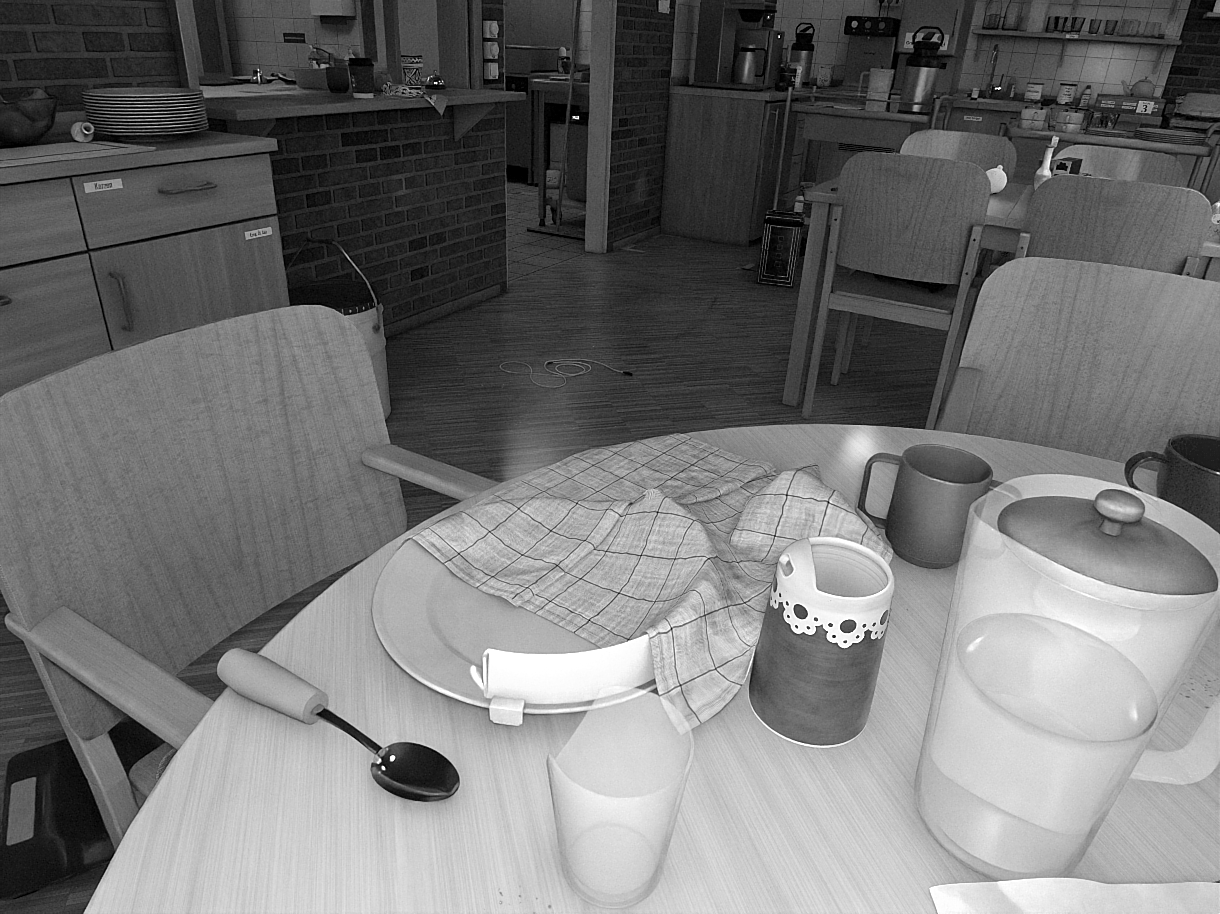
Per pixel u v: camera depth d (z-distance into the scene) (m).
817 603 0.493
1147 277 1.215
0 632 1.642
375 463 0.975
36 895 1.147
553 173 6.635
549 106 6.702
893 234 2.351
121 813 0.785
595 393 2.886
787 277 4.230
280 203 2.695
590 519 0.730
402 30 3.782
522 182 6.936
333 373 0.935
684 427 2.663
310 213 2.816
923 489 0.692
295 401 0.909
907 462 0.741
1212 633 0.660
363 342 0.951
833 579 0.564
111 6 2.070
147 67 2.191
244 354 0.853
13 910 1.125
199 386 0.818
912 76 3.855
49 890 1.156
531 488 0.828
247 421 0.868
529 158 6.681
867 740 0.545
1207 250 2.052
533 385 2.928
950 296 2.528
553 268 4.406
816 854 0.465
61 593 0.701
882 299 2.471
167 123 1.889
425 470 0.947
